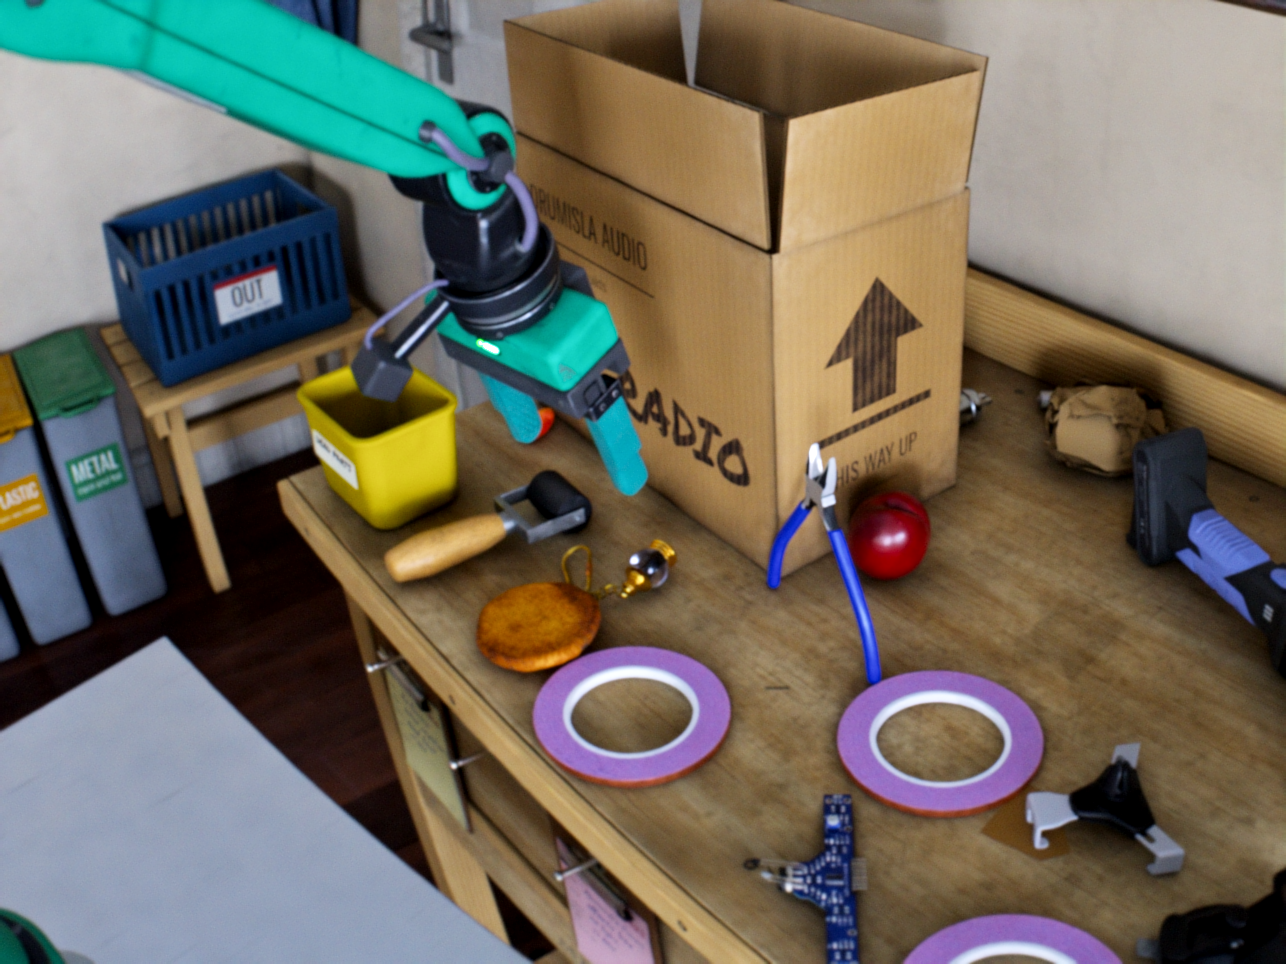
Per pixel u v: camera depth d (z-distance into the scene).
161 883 0.572
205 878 0.586
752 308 0.816
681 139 0.817
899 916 0.619
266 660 1.949
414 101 0.559
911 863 0.654
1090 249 1.127
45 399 1.815
